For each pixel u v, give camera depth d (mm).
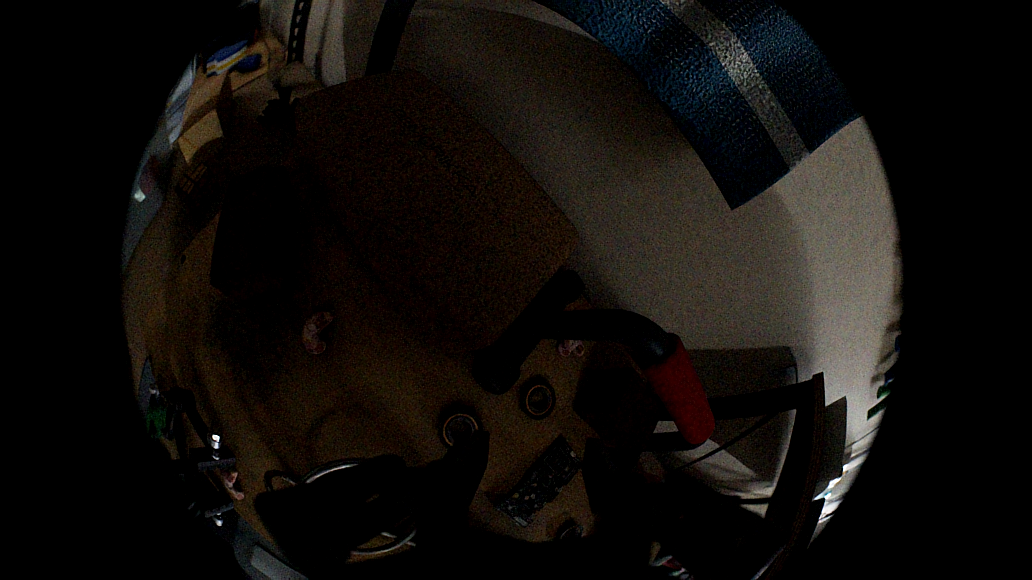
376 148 115
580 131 196
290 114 207
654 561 189
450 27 163
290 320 126
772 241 134
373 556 88
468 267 124
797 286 129
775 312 161
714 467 419
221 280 70
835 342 95
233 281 78
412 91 141
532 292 142
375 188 109
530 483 170
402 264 115
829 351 105
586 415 207
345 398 132
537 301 234
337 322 145
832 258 81
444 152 137
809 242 101
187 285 69
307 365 125
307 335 121
